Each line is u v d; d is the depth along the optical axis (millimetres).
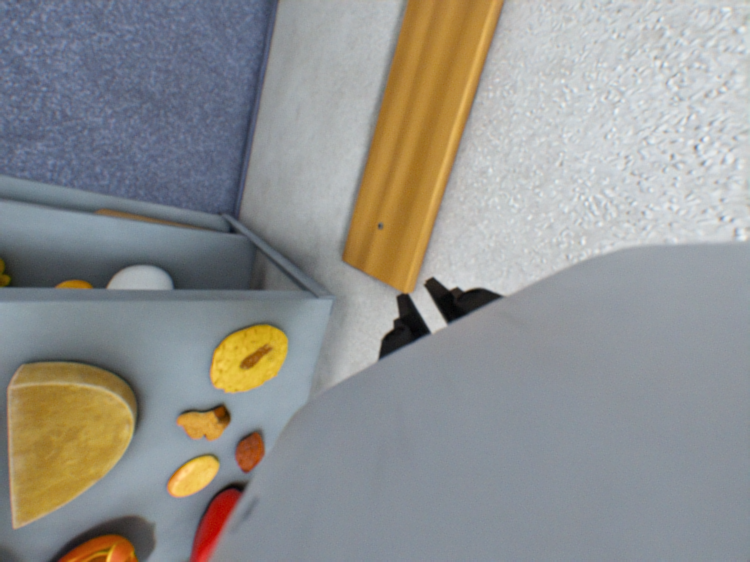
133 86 757
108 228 480
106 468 222
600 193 178
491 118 245
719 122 143
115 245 493
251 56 914
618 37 179
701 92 149
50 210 429
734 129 139
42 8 625
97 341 213
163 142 834
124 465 254
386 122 337
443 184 269
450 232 267
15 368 188
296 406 380
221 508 310
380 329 331
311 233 508
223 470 331
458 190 264
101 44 697
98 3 674
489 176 241
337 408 51
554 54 209
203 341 267
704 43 150
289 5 772
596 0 191
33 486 192
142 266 520
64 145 708
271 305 304
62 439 194
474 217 248
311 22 622
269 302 301
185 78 822
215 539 284
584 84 192
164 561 316
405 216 293
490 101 248
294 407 378
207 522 300
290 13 756
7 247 413
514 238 218
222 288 642
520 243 214
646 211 161
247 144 957
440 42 280
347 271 401
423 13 305
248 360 294
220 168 955
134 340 229
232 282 653
